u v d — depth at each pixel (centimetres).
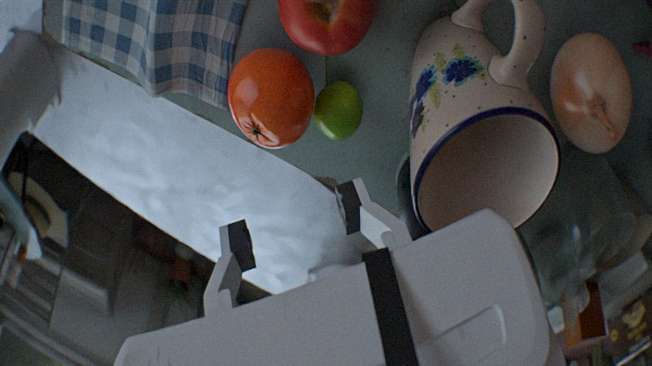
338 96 24.1
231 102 22.9
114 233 170.3
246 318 13.5
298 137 24.3
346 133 25.0
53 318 164.1
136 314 201.2
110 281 164.5
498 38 22.3
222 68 26.1
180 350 12.9
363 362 12.0
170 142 59.8
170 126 57.3
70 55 46.9
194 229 77.4
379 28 23.2
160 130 58.0
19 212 74.5
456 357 11.7
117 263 175.7
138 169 65.2
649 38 17.8
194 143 59.6
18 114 40.7
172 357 12.7
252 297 230.1
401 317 12.2
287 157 32.2
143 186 68.7
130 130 58.3
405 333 11.7
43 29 22.8
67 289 162.9
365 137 30.0
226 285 16.1
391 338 11.6
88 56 25.2
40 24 42.1
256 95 21.5
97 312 185.5
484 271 13.3
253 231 75.8
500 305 12.3
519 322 11.7
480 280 13.1
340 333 12.8
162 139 59.4
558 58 19.9
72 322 171.6
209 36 24.1
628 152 26.8
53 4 21.3
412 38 23.4
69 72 49.3
